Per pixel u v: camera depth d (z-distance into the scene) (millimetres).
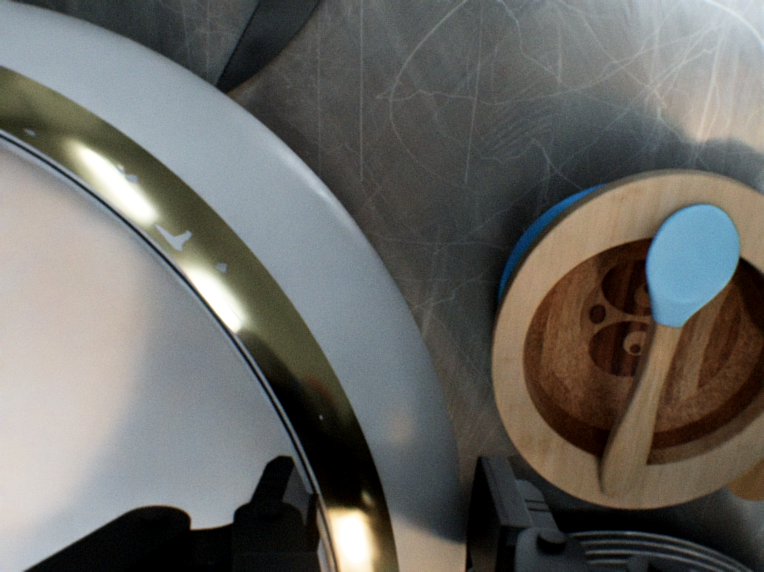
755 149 310
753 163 313
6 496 268
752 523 384
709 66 299
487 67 306
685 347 328
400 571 149
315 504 134
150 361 242
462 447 380
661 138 311
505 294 287
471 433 376
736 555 393
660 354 280
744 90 301
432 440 153
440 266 342
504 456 380
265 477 152
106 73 143
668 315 274
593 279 319
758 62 297
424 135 319
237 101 319
